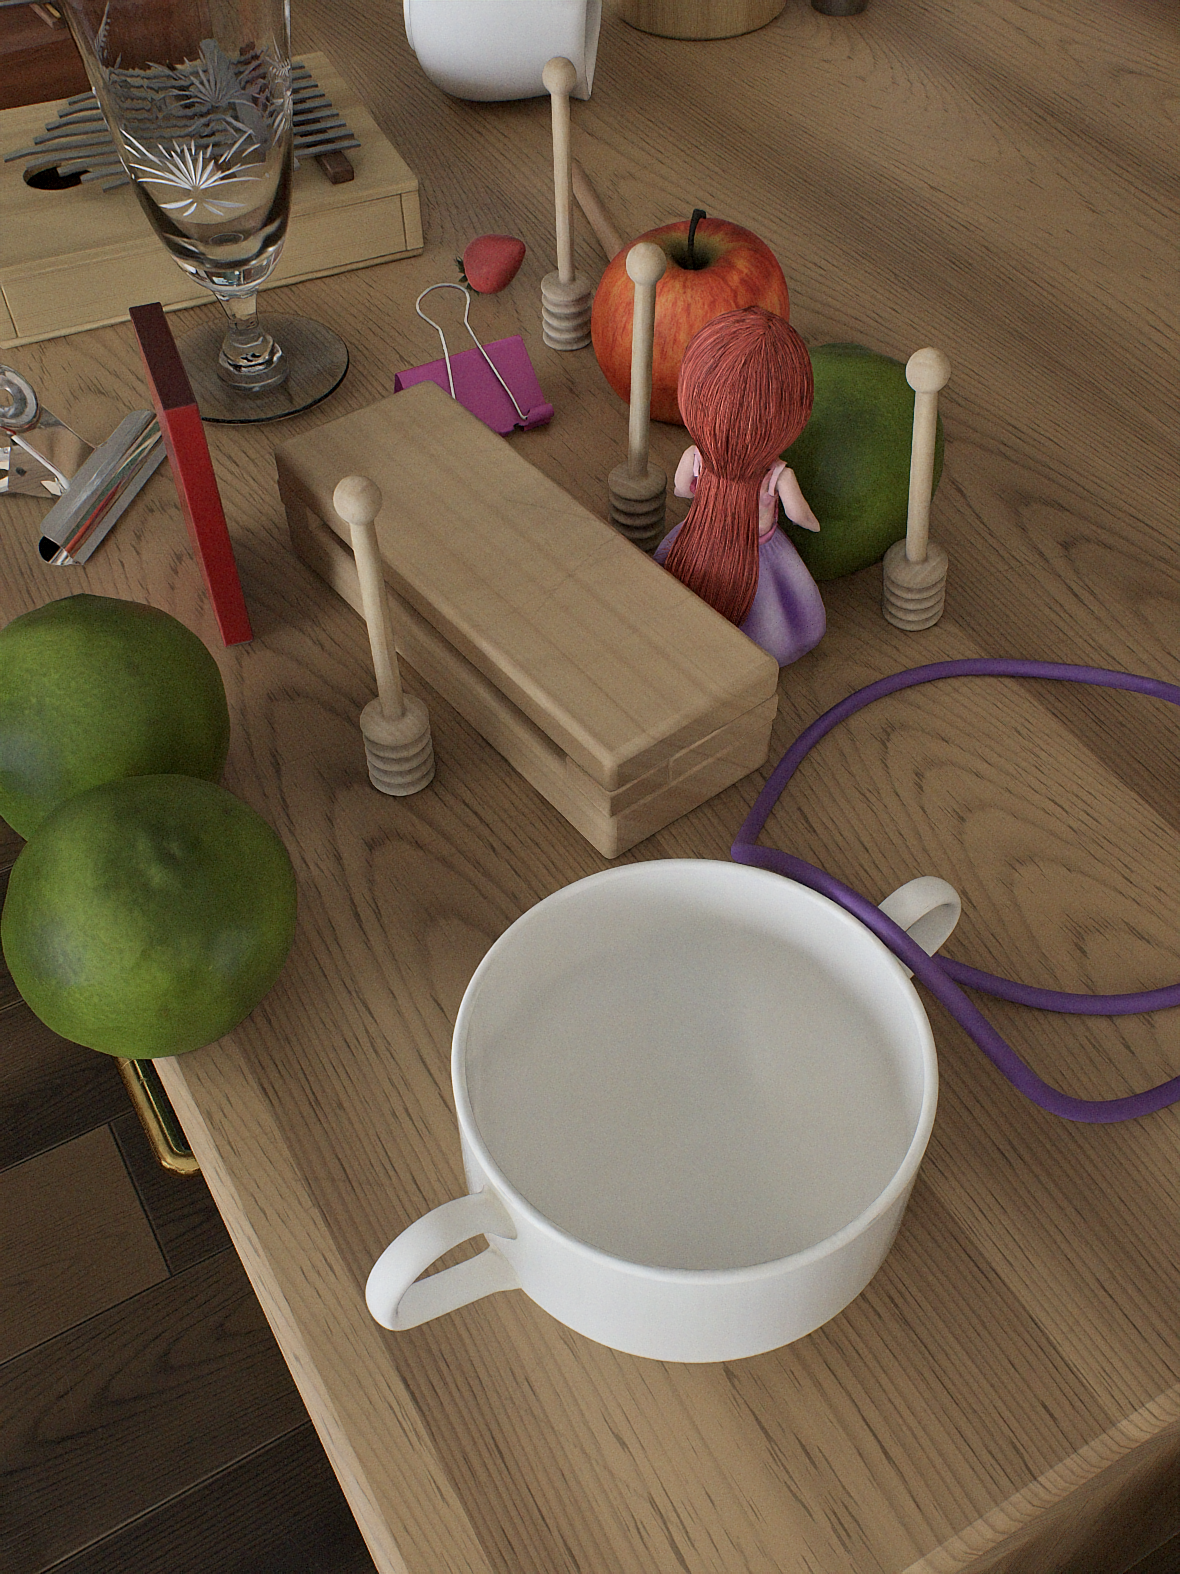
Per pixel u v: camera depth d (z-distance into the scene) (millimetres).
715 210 691
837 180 708
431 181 709
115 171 622
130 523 548
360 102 759
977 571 530
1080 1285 363
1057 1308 360
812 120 746
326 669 500
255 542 541
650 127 742
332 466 497
